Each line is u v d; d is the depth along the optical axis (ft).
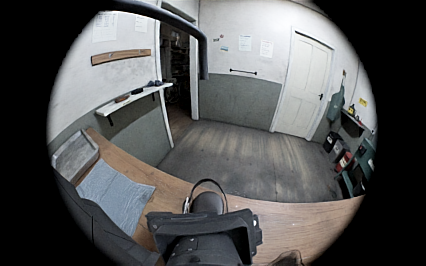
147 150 3.606
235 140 5.926
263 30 3.568
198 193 0.725
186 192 0.725
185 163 4.516
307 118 5.466
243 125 7.164
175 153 4.973
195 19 3.761
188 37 12.342
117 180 0.693
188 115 8.305
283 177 3.829
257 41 4.062
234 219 0.255
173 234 0.194
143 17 1.549
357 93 2.271
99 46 0.988
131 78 2.295
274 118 6.163
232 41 4.463
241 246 0.223
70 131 0.923
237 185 3.698
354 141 2.746
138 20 1.485
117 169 0.793
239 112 6.747
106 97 1.734
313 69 3.743
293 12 2.136
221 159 4.782
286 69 4.362
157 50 2.728
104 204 0.466
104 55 1.218
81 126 1.203
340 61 2.325
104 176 0.682
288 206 0.580
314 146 5.417
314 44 2.855
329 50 2.496
